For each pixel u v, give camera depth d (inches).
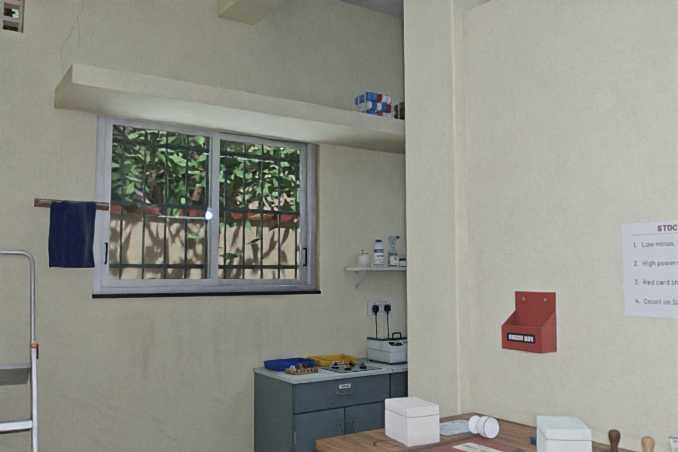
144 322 121.44
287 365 129.77
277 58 142.30
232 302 132.12
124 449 117.61
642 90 54.31
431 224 74.21
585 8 59.50
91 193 117.47
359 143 147.94
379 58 159.21
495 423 58.72
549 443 47.72
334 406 123.64
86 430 114.05
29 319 110.00
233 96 116.39
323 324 144.44
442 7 74.10
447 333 71.14
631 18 55.42
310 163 146.83
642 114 54.24
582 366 58.23
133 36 123.93
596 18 58.45
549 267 61.89
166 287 125.56
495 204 68.21
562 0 61.78
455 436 58.82
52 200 113.07
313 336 142.72
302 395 119.75
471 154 71.57
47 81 114.31
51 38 115.16
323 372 127.43
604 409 56.10
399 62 162.91
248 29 138.60
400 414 56.91
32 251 111.04
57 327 112.52
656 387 52.12
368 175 154.68
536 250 63.31
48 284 112.17
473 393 69.72
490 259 68.49
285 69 143.30
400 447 55.17
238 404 131.29
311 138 142.39
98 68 102.84
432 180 74.38
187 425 124.81
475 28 71.81
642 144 54.14
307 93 146.23
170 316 124.42
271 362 134.48
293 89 144.15
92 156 118.01
